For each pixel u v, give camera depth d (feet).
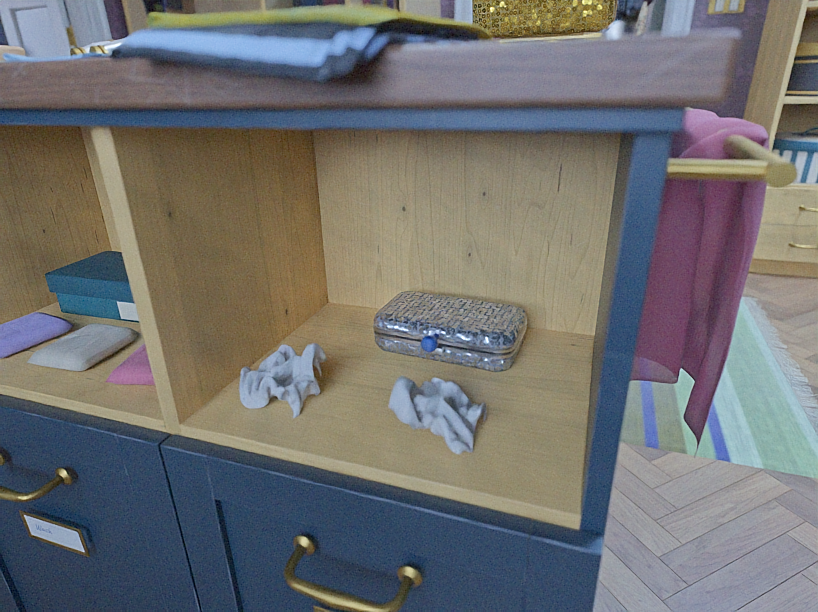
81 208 2.659
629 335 1.064
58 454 1.826
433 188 2.123
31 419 1.798
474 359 1.878
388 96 0.922
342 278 2.433
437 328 1.902
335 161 2.221
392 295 2.379
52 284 2.390
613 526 3.699
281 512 1.545
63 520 2.043
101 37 9.486
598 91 0.812
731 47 0.738
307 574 1.659
